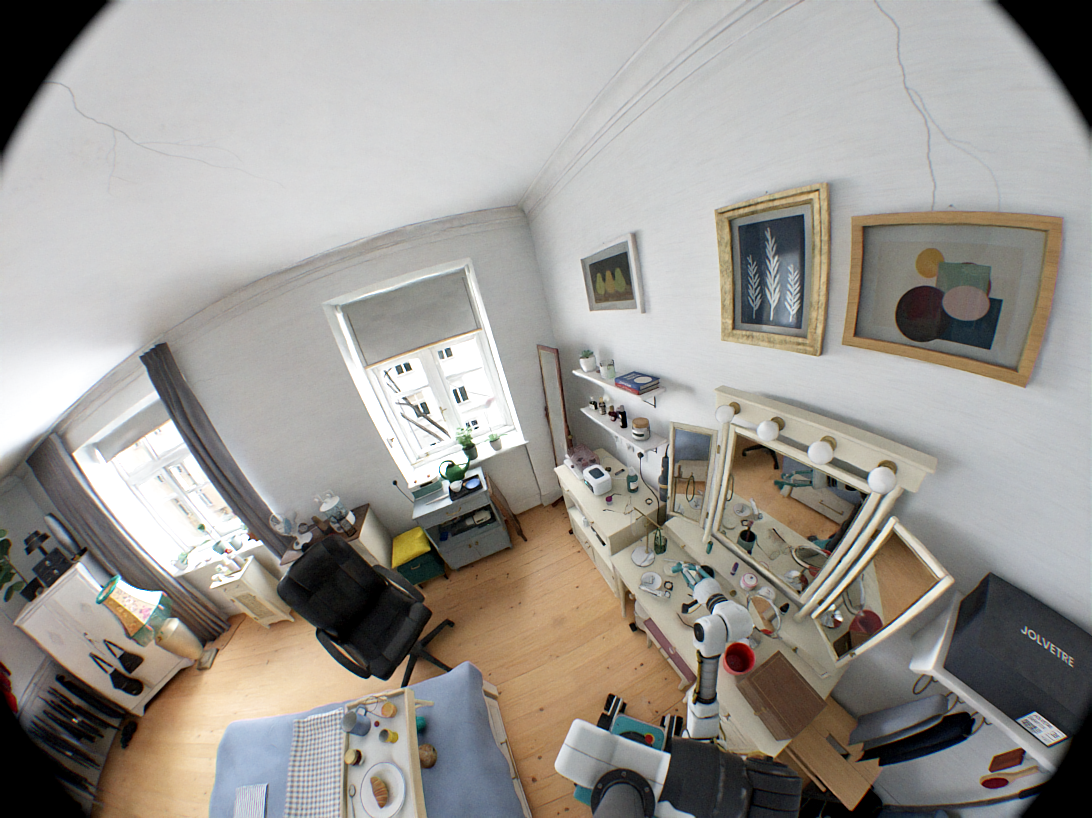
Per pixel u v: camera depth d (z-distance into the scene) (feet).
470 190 3.802
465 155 2.709
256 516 4.665
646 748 0.791
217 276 2.545
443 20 0.798
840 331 1.398
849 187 0.922
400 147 2.114
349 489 6.056
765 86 0.940
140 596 2.545
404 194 3.209
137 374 2.713
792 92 0.836
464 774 1.873
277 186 1.739
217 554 4.960
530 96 1.842
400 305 5.789
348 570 4.283
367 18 0.595
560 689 3.883
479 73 1.399
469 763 2.008
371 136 1.755
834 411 1.623
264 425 4.653
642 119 1.954
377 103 1.372
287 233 2.711
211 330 3.479
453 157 2.676
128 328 1.778
